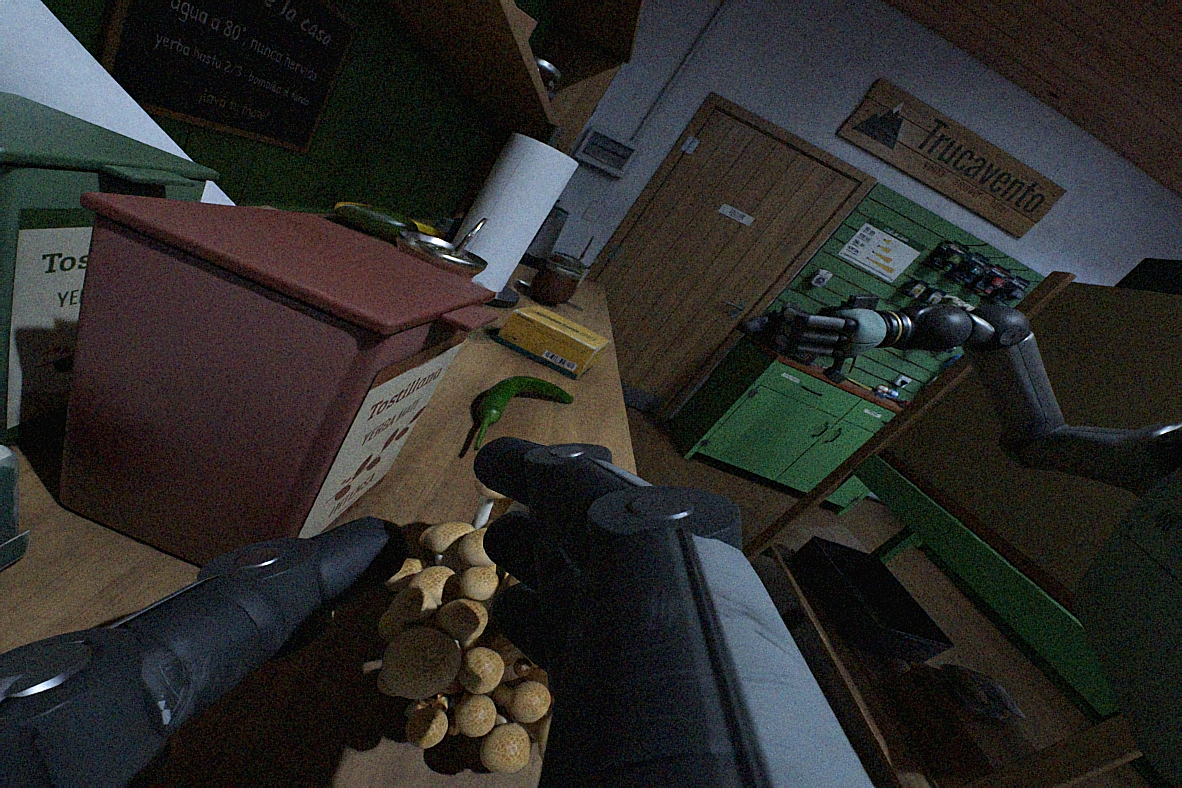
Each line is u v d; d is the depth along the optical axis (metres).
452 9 0.511
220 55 0.430
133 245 0.108
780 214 2.462
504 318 0.646
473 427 0.328
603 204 2.455
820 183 2.386
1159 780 1.475
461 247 0.427
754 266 2.593
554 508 0.067
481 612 0.130
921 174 2.332
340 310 0.108
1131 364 0.928
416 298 0.135
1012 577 0.889
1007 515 0.984
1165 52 1.684
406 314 0.118
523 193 0.612
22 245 0.126
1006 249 2.518
